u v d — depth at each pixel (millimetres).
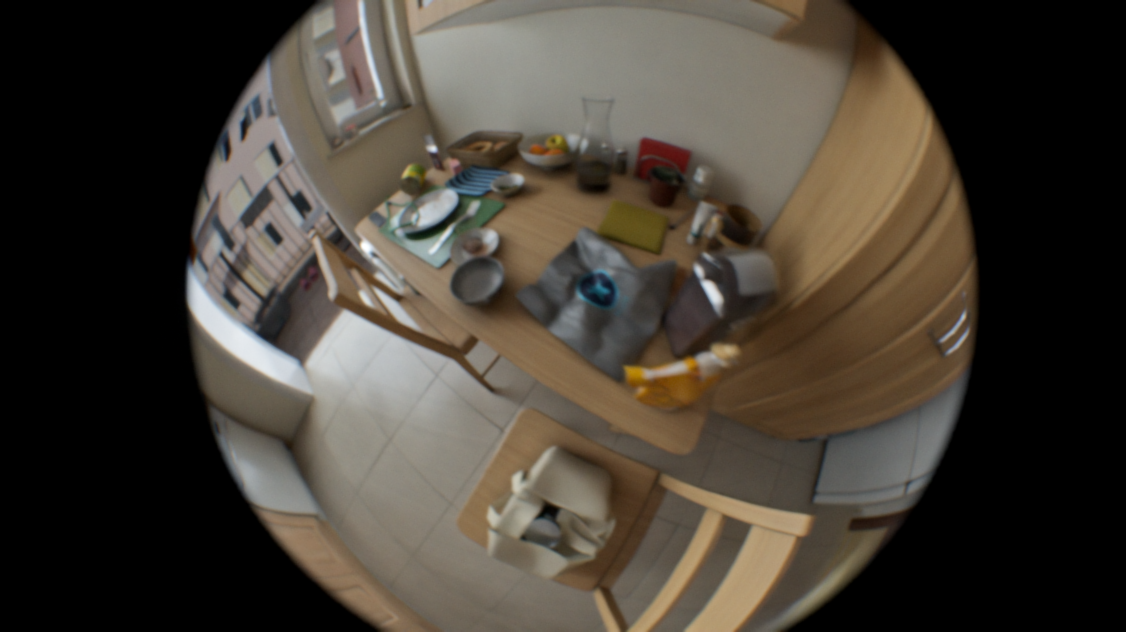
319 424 773
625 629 142
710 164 586
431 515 660
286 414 632
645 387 263
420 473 769
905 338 180
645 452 882
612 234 517
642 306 392
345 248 1550
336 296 277
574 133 737
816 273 298
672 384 251
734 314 234
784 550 108
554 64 550
